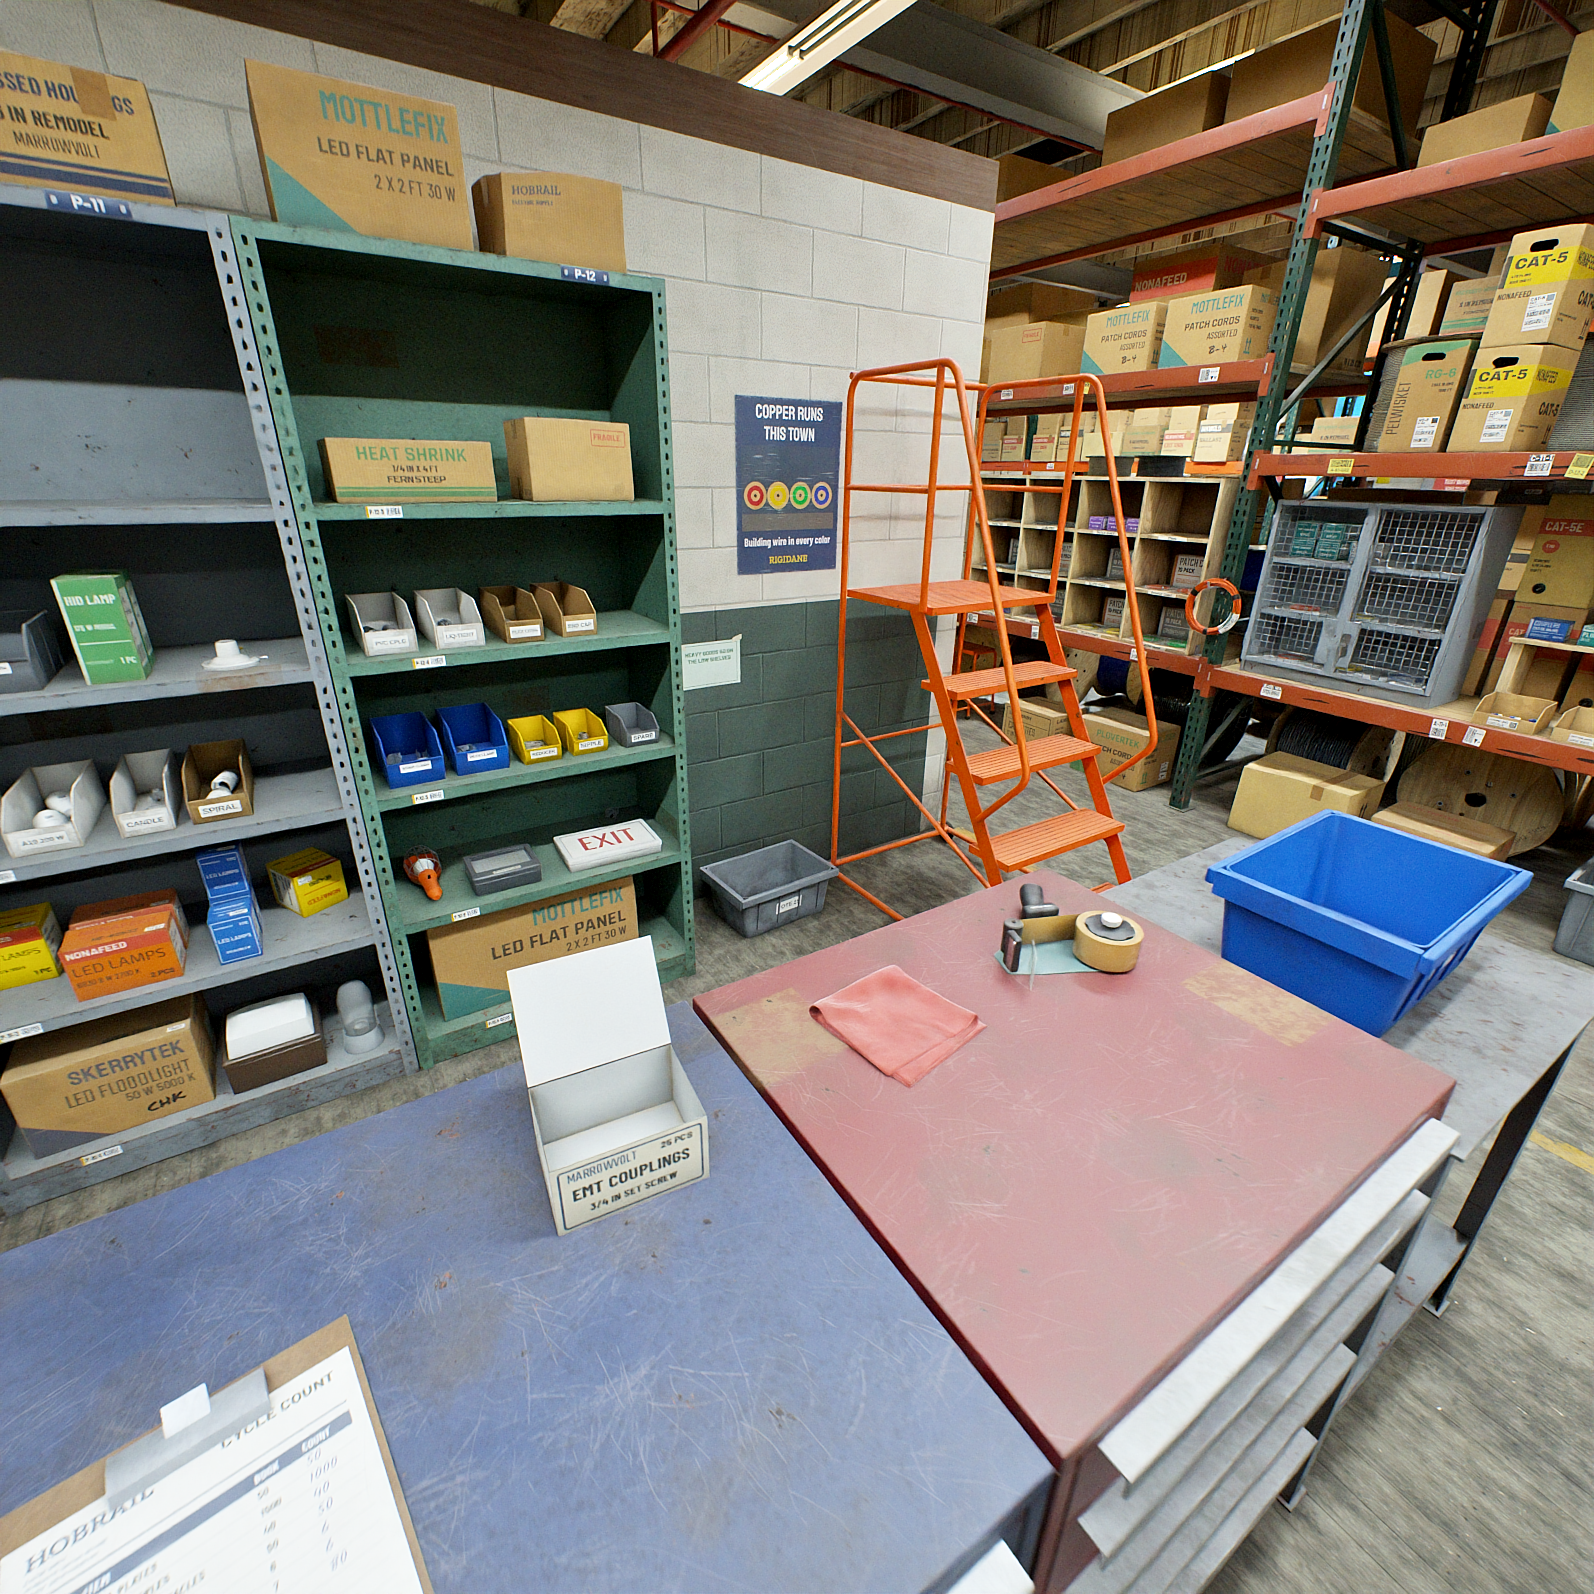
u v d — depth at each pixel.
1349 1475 1.403
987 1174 0.837
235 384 1.907
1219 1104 0.934
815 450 2.845
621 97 2.158
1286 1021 1.078
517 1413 0.620
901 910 3.183
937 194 2.774
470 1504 0.565
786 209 2.504
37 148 1.357
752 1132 0.885
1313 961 1.245
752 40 5.451
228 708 2.121
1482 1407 1.508
